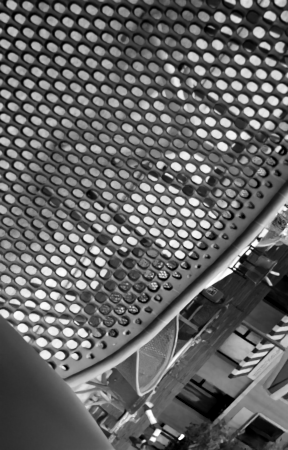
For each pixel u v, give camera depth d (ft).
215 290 25.301
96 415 33.928
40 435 0.186
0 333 0.216
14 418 0.170
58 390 0.265
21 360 0.219
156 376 7.616
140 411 32.889
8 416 0.166
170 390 31.706
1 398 0.165
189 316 26.592
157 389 30.982
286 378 25.587
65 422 0.216
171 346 8.098
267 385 26.284
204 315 29.202
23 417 0.176
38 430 0.186
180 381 31.269
